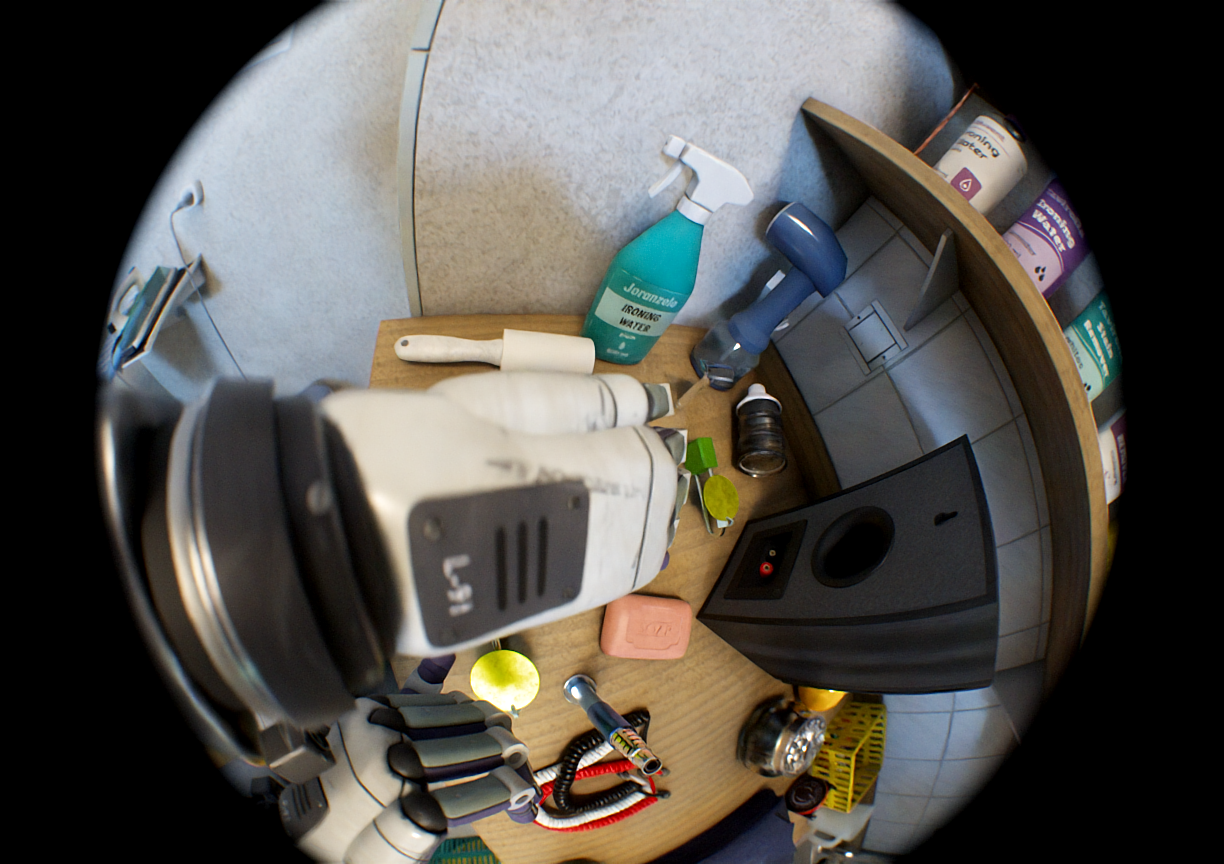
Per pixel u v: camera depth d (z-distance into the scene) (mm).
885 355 300
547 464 64
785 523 291
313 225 353
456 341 281
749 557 296
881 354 306
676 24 79
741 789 186
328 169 268
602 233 292
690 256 254
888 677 131
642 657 229
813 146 191
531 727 183
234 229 199
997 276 69
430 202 195
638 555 86
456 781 127
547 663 218
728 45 94
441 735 65
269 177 180
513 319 365
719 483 324
